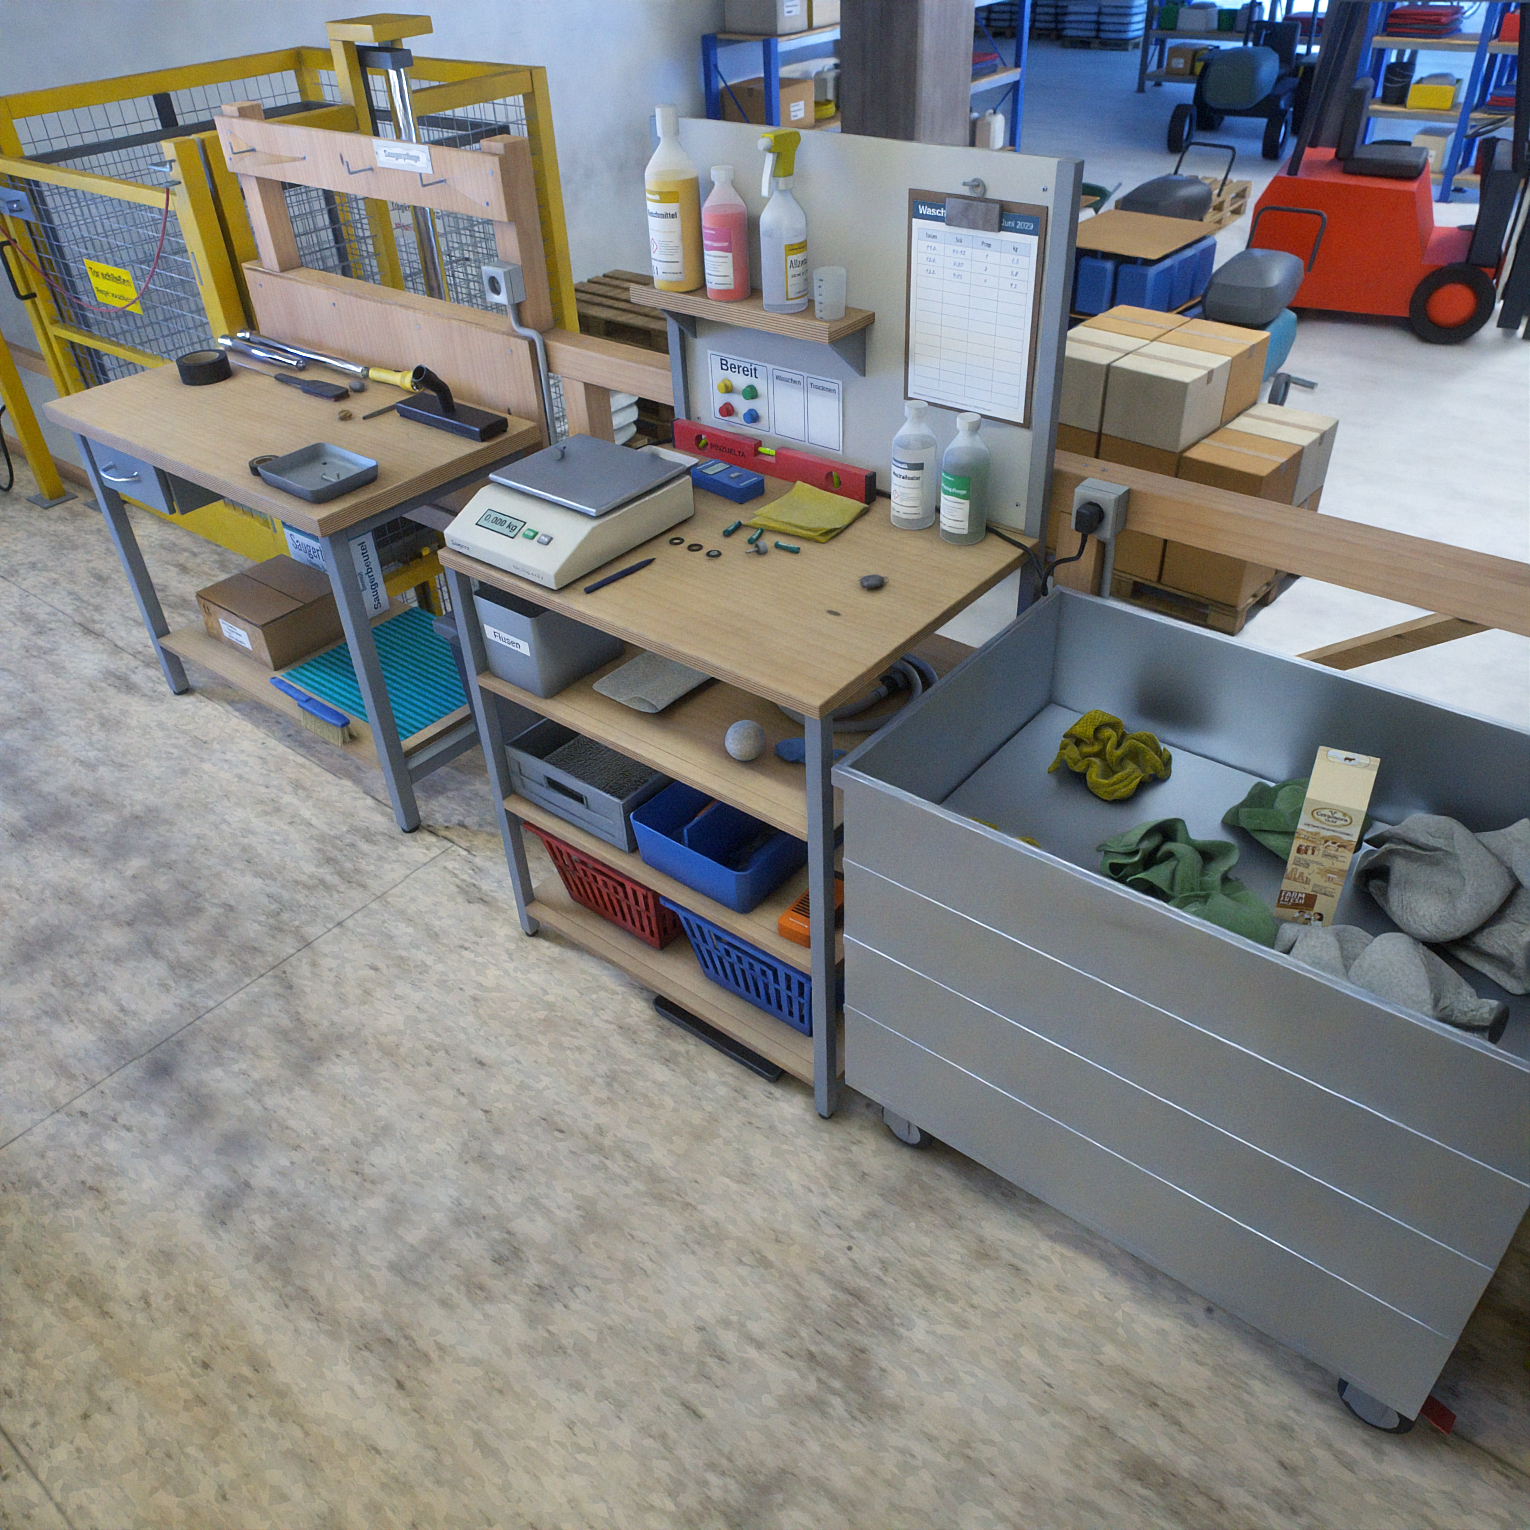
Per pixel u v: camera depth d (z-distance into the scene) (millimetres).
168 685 3440
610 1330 1904
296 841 2875
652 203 2069
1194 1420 1760
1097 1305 1901
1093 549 2043
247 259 3279
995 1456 1733
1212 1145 1609
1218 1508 1668
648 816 2196
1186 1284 1781
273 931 2639
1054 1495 1690
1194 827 1901
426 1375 1860
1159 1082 1615
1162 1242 1769
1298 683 1875
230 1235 2063
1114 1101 1688
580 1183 2113
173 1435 1806
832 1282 1950
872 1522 1673
